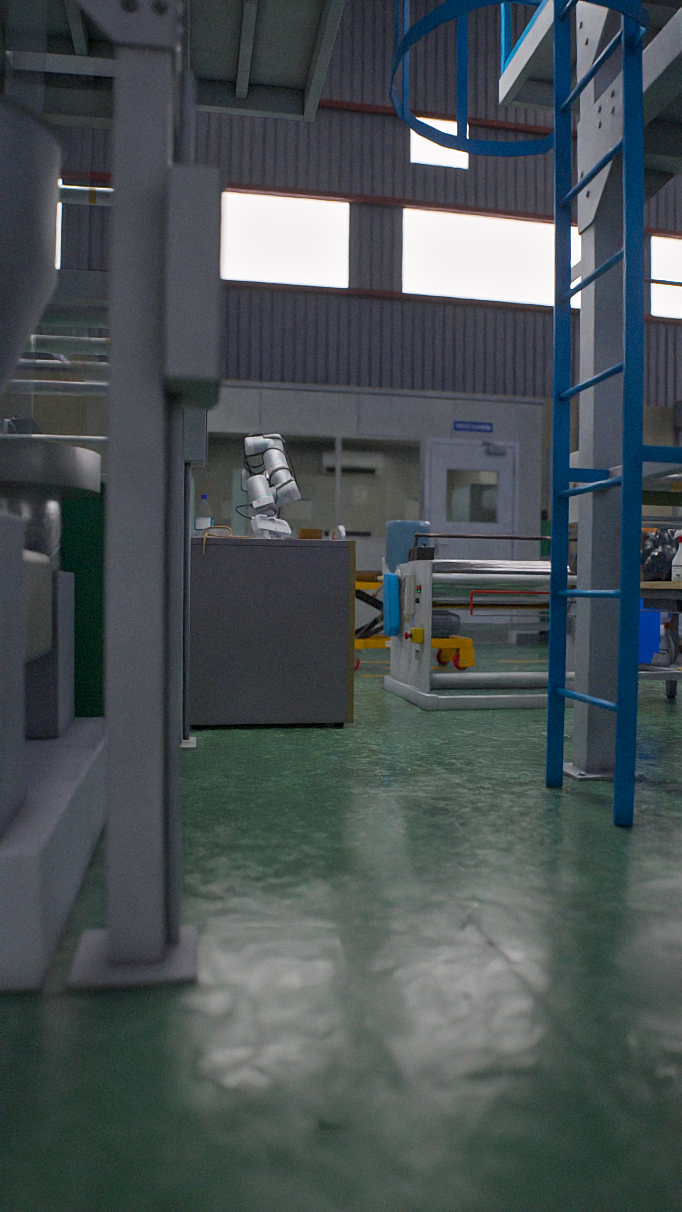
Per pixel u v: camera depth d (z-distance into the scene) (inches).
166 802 48.22
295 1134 32.72
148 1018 41.70
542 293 458.72
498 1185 29.78
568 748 116.35
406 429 326.35
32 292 52.49
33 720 76.36
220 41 104.40
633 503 76.76
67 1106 34.10
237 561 127.98
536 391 460.42
